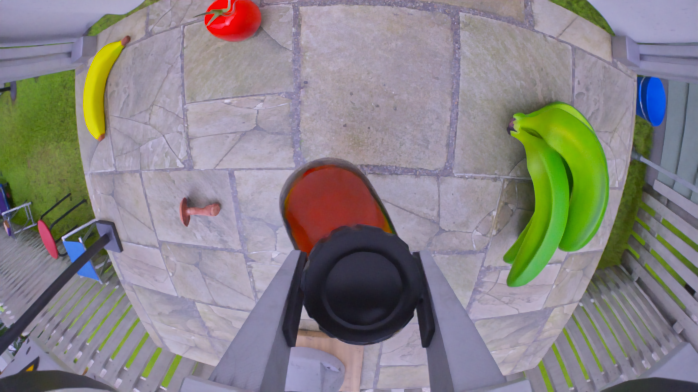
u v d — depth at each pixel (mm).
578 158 180
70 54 219
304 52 262
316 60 265
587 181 177
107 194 350
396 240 70
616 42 188
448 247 341
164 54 262
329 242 68
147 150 315
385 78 268
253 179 322
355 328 67
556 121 191
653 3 85
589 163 171
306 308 68
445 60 255
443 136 287
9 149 1241
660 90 600
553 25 215
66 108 1081
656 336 565
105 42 247
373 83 271
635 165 993
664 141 743
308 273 68
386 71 265
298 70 270
